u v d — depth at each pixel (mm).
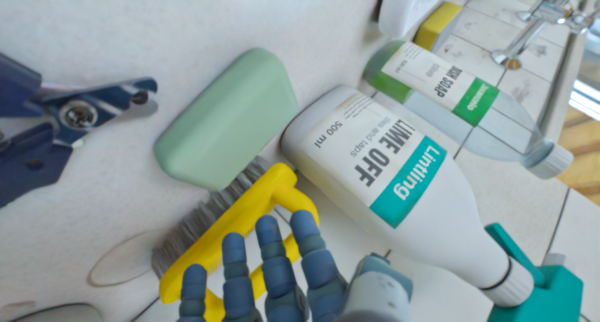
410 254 138
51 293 100
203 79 97
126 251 130
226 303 85
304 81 161
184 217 156
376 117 175
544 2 239
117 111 68
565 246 190
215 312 137
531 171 166
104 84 61
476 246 126
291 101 118
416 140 162
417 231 131
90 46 57
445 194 138
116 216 106
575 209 205
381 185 144
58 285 101
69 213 83
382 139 162
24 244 74
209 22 81
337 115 177
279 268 93
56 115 54
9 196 53
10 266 74
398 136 164
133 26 62
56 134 57
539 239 198
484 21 392
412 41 299
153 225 135
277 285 88
